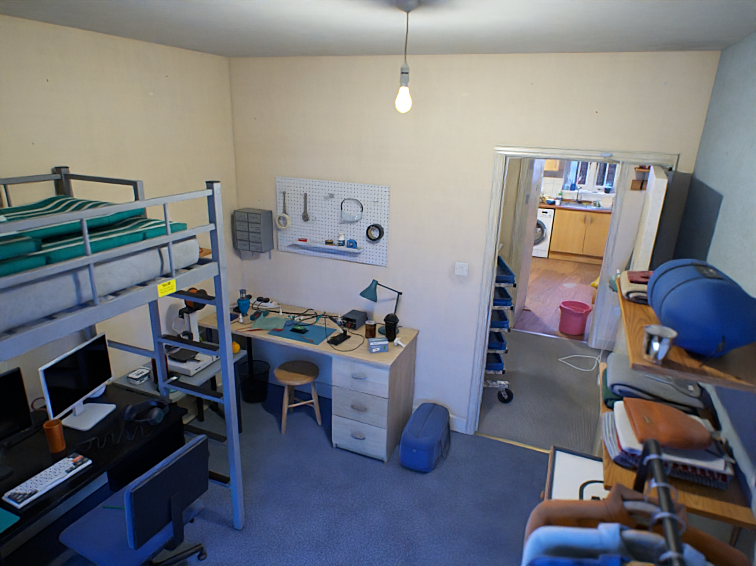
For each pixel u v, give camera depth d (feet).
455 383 11.625
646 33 6.727
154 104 9.663
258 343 13.602
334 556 8.428
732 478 4.597
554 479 6.692
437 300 11.177
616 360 6.067
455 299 11.003
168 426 7.880
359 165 10.938
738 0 4.858
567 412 12.886
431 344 11.564
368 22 6.638
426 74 9.830
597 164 27.451
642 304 5.427
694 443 4.521
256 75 11.250
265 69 11.122
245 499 9.604
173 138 10.237
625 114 8.742
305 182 11.495
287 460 10.730
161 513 6.436
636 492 3.679
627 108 8.704
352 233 11.419
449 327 11.260
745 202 5.664
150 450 8.832
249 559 8.315
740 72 6.708
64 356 7.341
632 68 8.505
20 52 7.293
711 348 4.001
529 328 18.083
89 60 8.297
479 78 9.480
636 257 7.556
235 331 11.124
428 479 10.310
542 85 9.106
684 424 4.685
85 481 6.573
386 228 11.057
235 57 11.318
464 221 10.408
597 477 6.758
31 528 8.555
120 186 9.230
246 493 9.757
